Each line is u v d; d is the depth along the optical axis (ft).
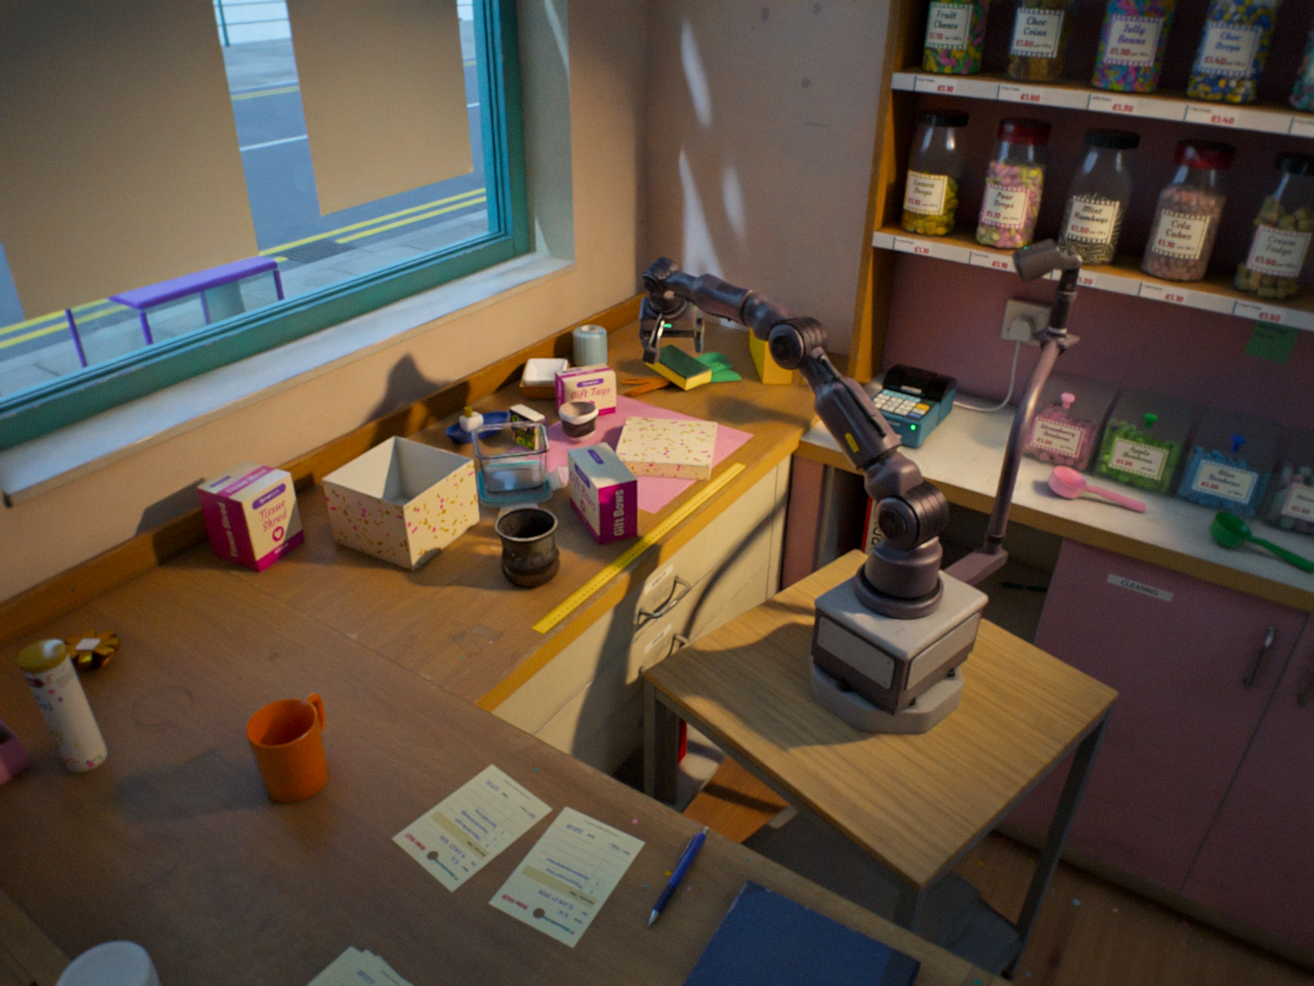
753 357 7.330
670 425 6.122
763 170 7.174
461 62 6.448
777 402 6.686
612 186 7.414
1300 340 5.643
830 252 7.160
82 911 3.146
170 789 3.617
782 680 4.938
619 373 7.083
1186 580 5.331
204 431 5.022
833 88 6.609
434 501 4.892
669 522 5.319
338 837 3.444
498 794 3.631
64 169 4.528
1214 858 5.986
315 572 4.864
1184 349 6.038
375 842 3.429
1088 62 5.644
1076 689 4.896
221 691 4.093
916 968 2.975
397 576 4.845
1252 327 5.762
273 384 5.269
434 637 4.434
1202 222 5.312
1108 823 6.330
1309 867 5.640
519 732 3.918
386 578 4.829
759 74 6.862
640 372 7.104
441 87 6.368
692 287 4.908
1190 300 5.429
